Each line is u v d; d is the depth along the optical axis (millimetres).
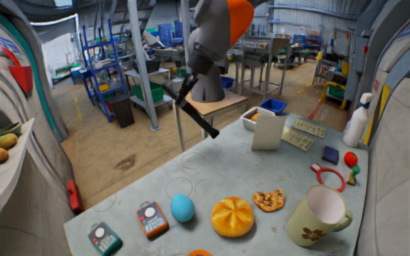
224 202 377
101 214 388
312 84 3860
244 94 3391
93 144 2123
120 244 323
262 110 749
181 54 3894
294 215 312
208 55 420
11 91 549
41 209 534
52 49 6913
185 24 1965
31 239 364
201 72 447
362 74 1476
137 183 482
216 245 324
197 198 431
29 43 1276
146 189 462
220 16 356
